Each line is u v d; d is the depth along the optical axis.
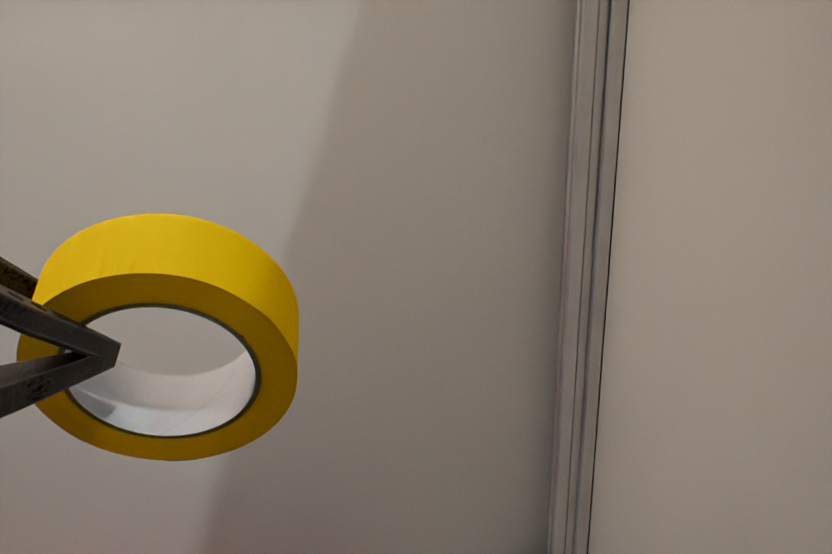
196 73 0.623
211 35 0.613
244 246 0.363
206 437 0.395
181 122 0.636
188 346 0.704
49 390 0.325
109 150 0.644
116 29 0.612
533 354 0.706
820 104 0.308
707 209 0.428
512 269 0.679
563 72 0.623
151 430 0.393
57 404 0.374
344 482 0.752
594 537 0.715
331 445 0.738
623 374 0.607
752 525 0.376
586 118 0.605
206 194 0.657
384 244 0.671
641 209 0.553
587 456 0.707
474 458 0.743
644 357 0.551
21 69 0.622
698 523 0.448
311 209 0.661
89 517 0.766
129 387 0.404
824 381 0.308
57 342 0.319
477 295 0.687
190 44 0.616
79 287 0.332
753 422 0.373
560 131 0.638
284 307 0.368
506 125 0.637
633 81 0.569
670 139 0.489
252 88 0.627
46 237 0.669
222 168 0.649
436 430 0.733
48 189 0.655
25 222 0.665
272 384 0.376
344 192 0.656
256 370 0.370
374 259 0.676
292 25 0.611
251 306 0.346
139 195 0.657
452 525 0.769
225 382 0.408
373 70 0.622
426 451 0.740
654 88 0.520
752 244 0.372
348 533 0.772
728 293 0.401
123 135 0.640
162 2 0.605
